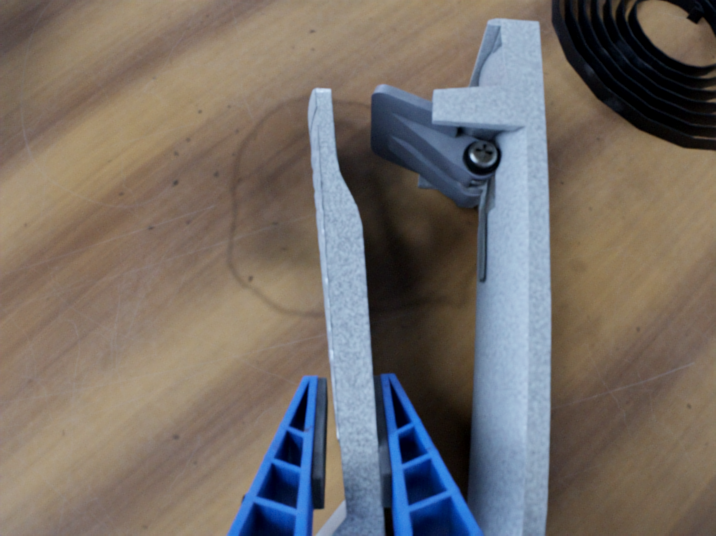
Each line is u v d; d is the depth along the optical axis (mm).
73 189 145
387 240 144
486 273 117
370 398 98
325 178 110
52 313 135
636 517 125
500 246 112
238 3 165
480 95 115
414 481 91
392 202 147
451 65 161
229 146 150
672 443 131
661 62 158
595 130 156
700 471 129
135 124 151
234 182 147
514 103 114
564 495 127
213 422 129
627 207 150
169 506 123
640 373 136
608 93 155
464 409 132
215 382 132
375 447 95
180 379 132
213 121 152
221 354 134
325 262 107
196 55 159
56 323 134
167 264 140
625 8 172
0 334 133
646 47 163
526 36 119
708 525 125
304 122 153
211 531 122
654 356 137
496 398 104
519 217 108
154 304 137
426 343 136
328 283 104
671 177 153
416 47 162
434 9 167
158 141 150
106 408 129
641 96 158
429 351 136
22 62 157
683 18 172
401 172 150
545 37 166
